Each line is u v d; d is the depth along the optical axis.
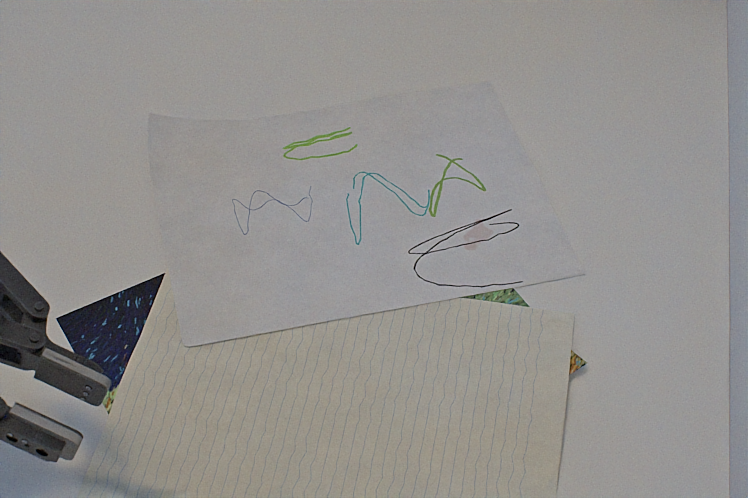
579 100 0.974
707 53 1.019
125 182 0.903
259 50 1.012
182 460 0.737
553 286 0.840
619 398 0.776
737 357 0.772
